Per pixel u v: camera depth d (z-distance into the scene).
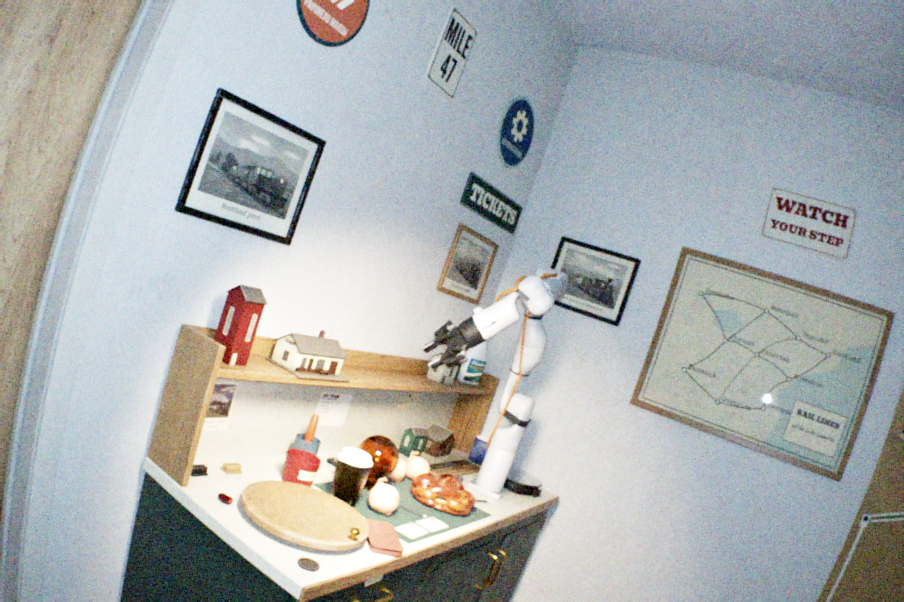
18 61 0.926
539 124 2.422
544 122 2.452
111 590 1.324
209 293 1.371
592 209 2.392
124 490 1.302
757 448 1.940
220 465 1.450
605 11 2.128
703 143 2.199
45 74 0.983
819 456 1.833
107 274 1.135
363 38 1.510
